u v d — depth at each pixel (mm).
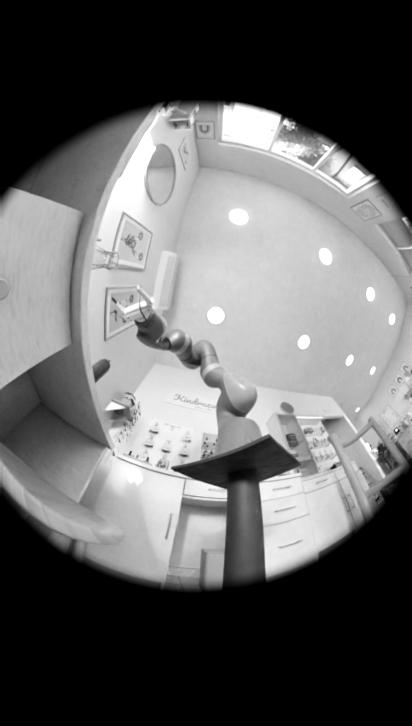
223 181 1449
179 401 2062
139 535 284
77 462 300
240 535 132
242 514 189
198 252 2071
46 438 303
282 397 2587
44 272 129
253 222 1747
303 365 2567
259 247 1914
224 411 624
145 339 646
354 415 3028
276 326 2367
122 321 1270
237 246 1961
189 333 2592
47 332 173
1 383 76
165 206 1182
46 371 317
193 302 2388
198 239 1984
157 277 1774
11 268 66
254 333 2463
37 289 127
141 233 1029
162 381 2408
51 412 420
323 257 1722
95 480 730
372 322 1886
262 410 2174
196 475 366
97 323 924
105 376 1170
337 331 2190
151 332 646
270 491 635
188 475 373
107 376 1205
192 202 1705
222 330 2509
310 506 464
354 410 2935
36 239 85
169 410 1868
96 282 778
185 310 2451
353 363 2366
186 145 628
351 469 403
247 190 1478
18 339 110
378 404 2174
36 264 107
